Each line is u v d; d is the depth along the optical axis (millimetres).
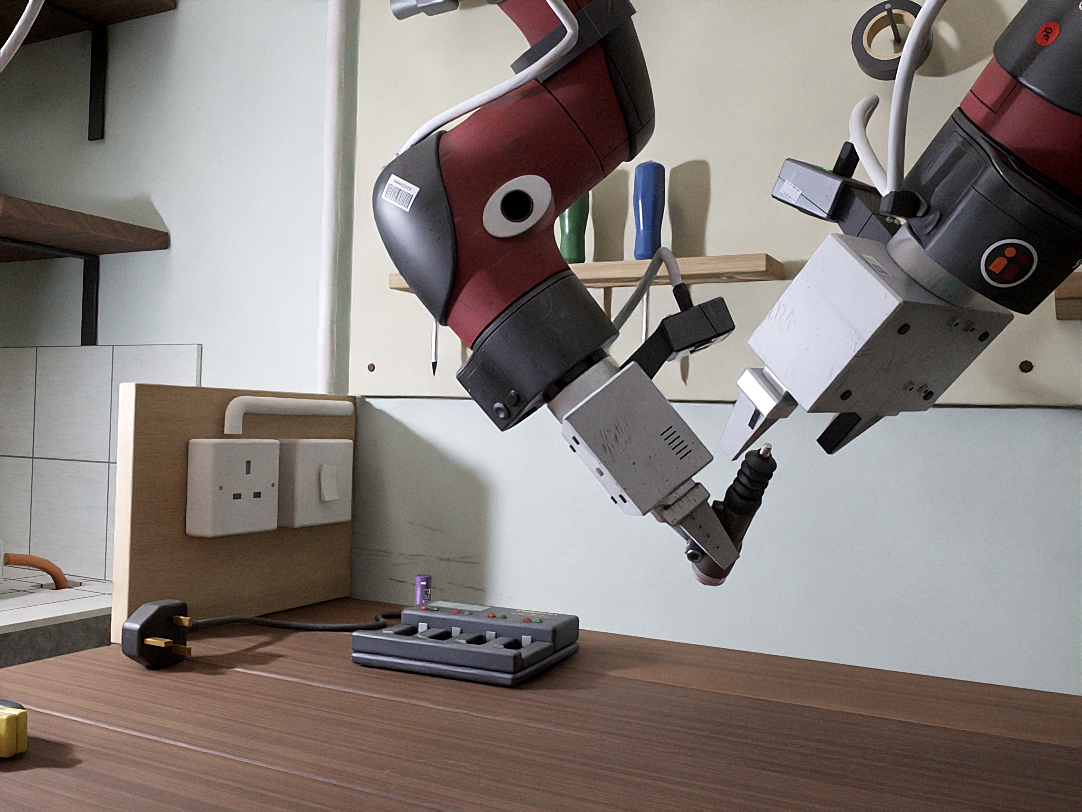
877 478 842
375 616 961
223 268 1201
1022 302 449
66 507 1308
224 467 882
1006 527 795
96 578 1278
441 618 836
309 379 1134
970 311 505
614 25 595
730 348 886
